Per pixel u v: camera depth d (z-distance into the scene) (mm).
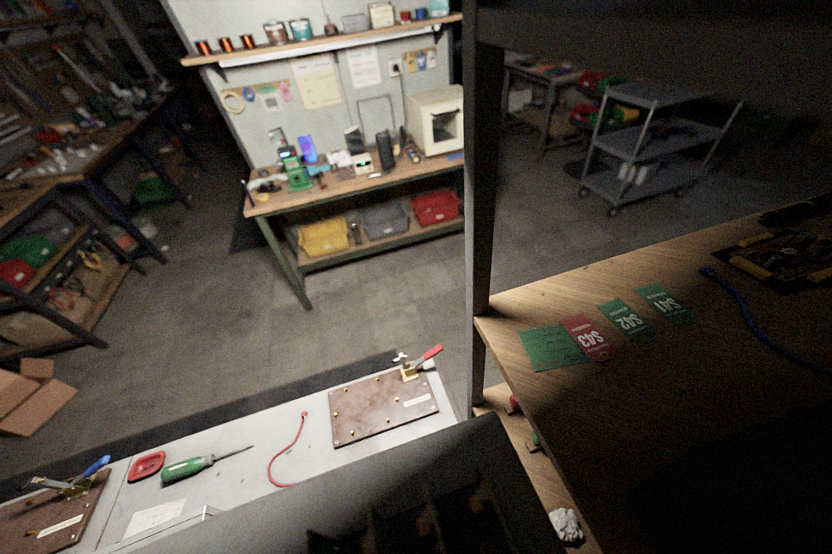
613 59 159
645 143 2454
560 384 438
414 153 1876
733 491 222
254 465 768
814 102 103
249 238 3025
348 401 845
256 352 2057
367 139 2139
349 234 2456
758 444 240
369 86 1940
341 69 1843
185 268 2797
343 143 2110
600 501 343
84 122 3189
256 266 2708
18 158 2611
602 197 2881
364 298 2299
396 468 359
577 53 178
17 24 2817
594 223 2627
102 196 2416
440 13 1682
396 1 1725
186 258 2906
